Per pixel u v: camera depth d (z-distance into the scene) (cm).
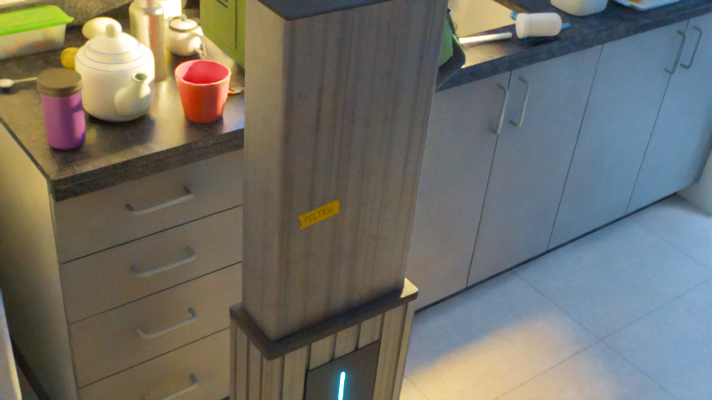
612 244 314.8
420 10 105.4
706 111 308.7
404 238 127.7
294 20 95.1
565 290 291.5
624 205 308.2
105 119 175.6
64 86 158.7
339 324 126.7
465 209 249.1
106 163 165.1
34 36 204.0
